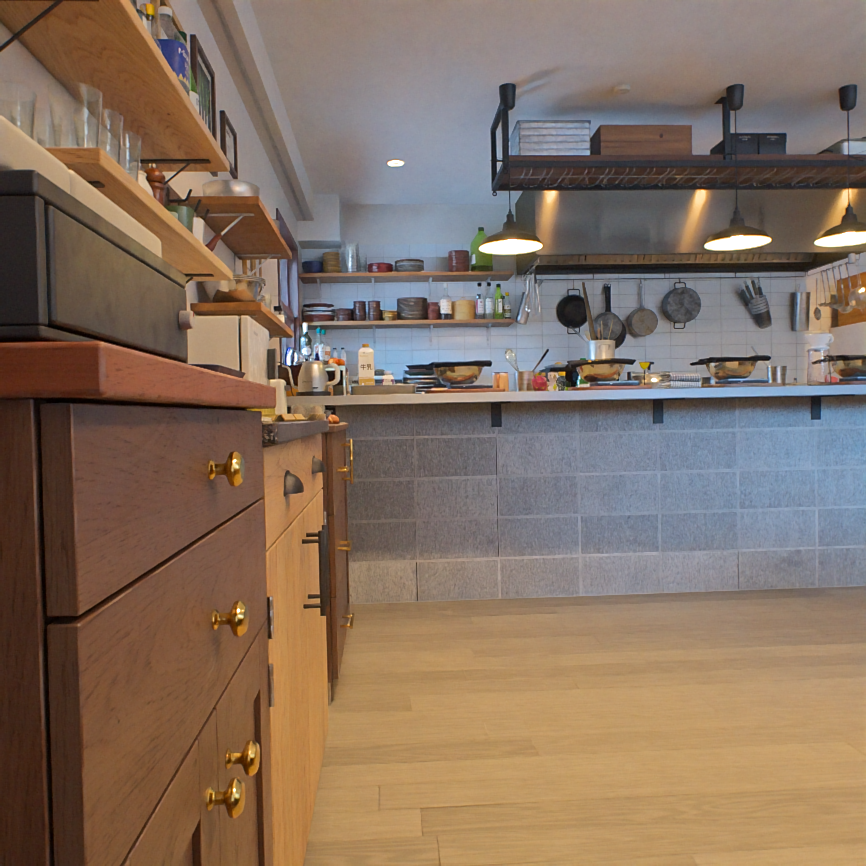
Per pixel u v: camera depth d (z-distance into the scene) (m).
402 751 2.103
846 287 5.834
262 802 1.009
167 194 2.131
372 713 2.378
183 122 1.674
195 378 0.617
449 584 3.786
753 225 5.259
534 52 3.448
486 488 3.787
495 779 1.930
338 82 3.713
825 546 3.895
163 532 0.589
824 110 4.198
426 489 3.770
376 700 2.484
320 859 1.597
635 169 4.119
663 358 6.015
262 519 1.054
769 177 4.315
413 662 2.858
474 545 3.789
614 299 5.983
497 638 3.140
